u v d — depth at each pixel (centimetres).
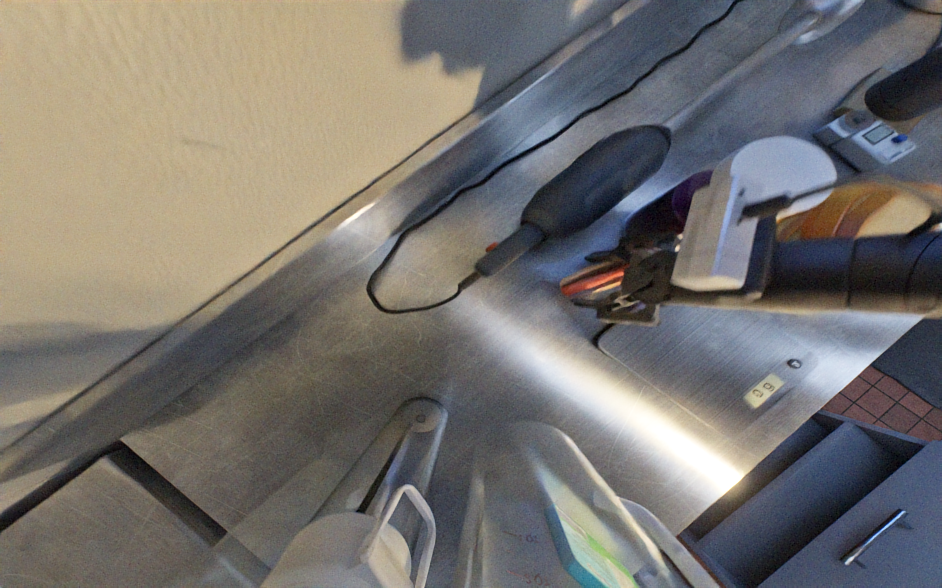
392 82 19.7
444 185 34.1
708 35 39.8
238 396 35.0
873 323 35.5
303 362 35.4
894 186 10.6
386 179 27.3
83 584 32.8
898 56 39.3
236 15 11.9
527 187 37.6
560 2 23.8
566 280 32.9
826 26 34.5
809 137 38.1
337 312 36.0
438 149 27.6
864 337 35.3
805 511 75.4
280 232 25.1
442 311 35.9
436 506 33.5
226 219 20.2
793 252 17.1
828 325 35.5
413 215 35.5
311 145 19.7
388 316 35.9
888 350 122.2
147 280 20.2
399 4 15.7
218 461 34.2
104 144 12.6
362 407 34.8
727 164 22.3
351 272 36.5
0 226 12.7
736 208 14.4
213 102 14.0
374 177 27.2
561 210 28.4
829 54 39.4
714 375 33.2
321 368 35.3
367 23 15.5
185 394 35.0
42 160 11.8
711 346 33.5
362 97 19.1
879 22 39.9
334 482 33.9
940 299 13.2
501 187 37.6
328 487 33.8
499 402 34.7
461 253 36.7
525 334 35.6
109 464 34.4
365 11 14.9
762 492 77.3
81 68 10.5
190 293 24.1
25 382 20.7
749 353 33.4
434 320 35.8
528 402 34.7
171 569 32.9
